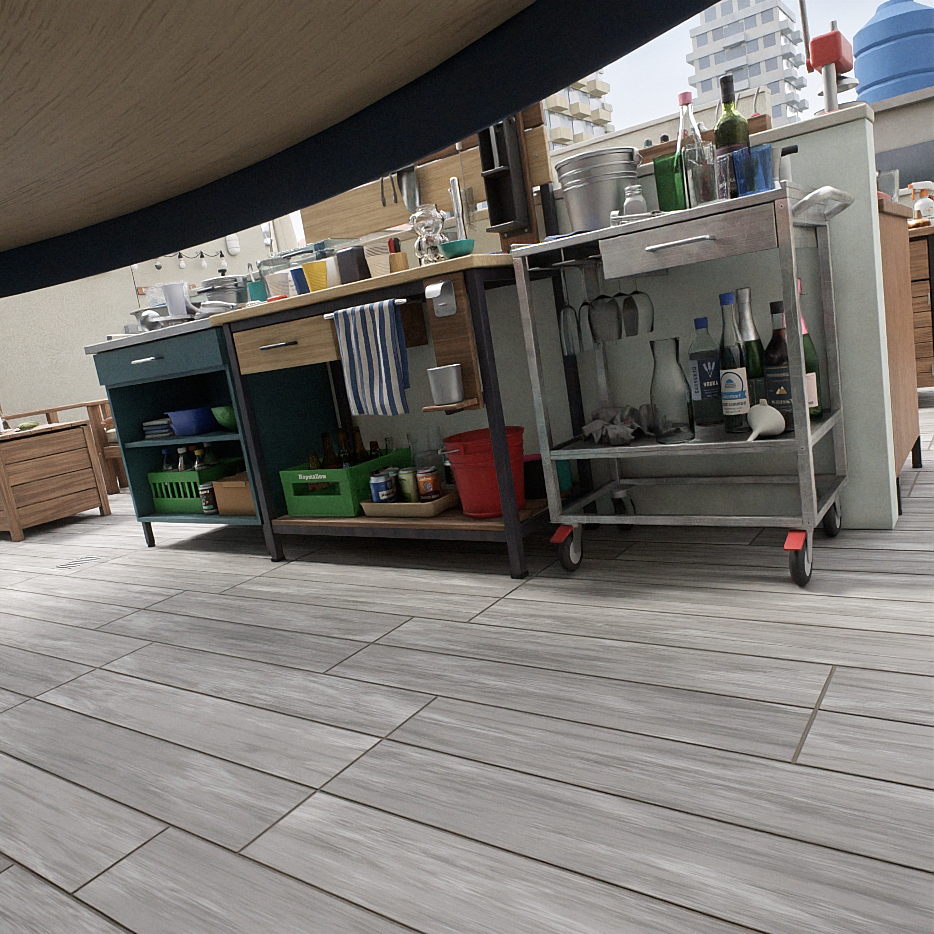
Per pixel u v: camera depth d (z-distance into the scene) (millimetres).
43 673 1807
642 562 1906
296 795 1130
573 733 1176
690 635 1451
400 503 2166
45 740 1448
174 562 2699
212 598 2191
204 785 1198
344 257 2277
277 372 2617
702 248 1559
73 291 6875
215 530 3134
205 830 1080
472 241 1832
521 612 1705
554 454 1873
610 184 1834
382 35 243
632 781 1034
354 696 1423
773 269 1867
